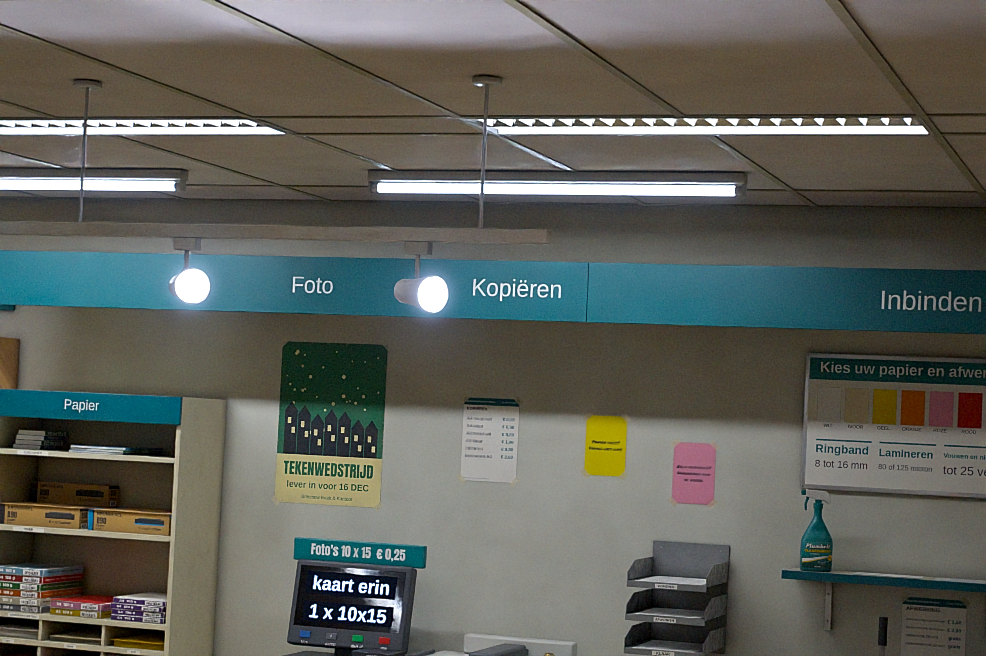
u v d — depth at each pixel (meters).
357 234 4.821
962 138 5.343
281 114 5.500
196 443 7.456
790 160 5.918
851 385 6.926
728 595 7.034
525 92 4.948
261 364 7.647
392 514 7.445
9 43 4.619
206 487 7.543
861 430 6.906
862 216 6.964
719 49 4.283
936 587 6.575
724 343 7.090
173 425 7.735
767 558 6.999
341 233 4.834
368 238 4.812
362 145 6.039
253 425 7.642
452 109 5.269
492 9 3.986
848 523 6.918
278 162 6.538
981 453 6.776
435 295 4.746
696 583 6.798
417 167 6.494
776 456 7.010
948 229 6.870
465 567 7.344
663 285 6.760
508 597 7.286
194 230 4.958
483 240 4.720
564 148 5.895
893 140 5.436
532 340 7.314
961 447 6.798
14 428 7.741
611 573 7.171
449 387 7.403
